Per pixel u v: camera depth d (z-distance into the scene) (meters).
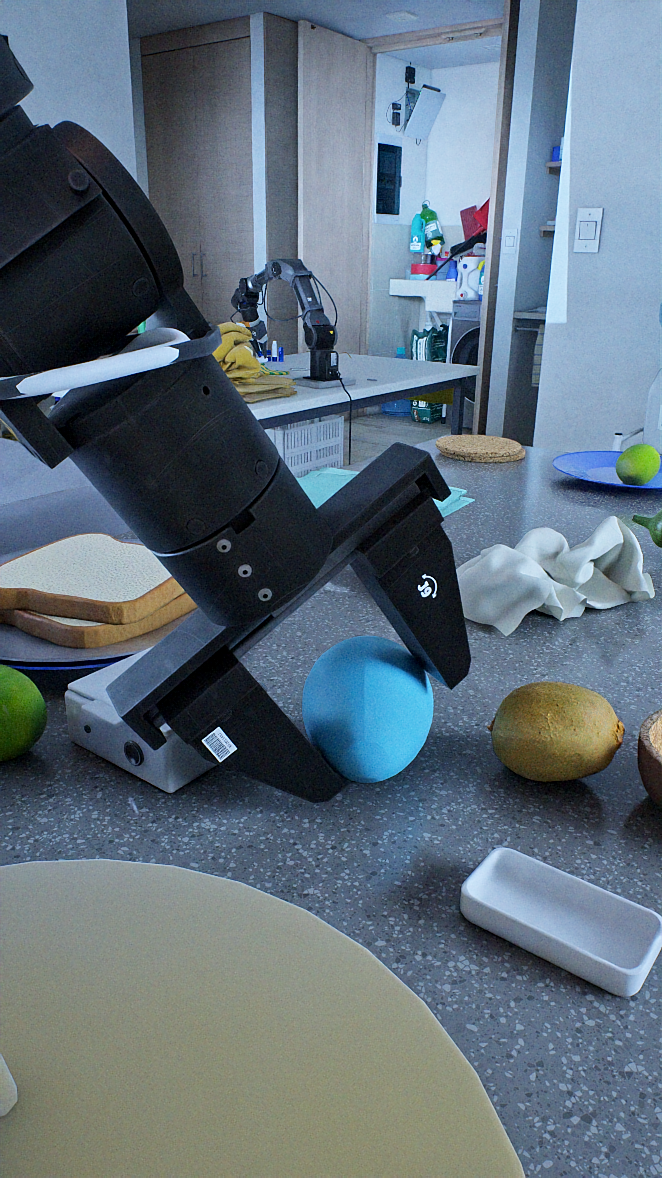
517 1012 0.262
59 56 3.626
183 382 0.255
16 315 0.227
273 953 0.202
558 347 2.502
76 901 0.217
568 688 0.367
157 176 5.582
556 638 0.520
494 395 4.577
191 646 0.307
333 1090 0.167
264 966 0.197
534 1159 0.219
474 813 0.356
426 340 5.842
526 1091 0.237
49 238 0.226
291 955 0.201
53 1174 0.148
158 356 0.242
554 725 0.355
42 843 0.334
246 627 0.326
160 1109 0.161
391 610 0.345
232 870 0.321
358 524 0.314
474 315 5.589
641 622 0.544
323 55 4.981
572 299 2.435
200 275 5.607
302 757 0.338
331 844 0.336
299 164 5.064
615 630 0.532
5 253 0.218
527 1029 0.256
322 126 5.120
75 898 0.218
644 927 0.289
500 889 0.310
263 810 0.356
